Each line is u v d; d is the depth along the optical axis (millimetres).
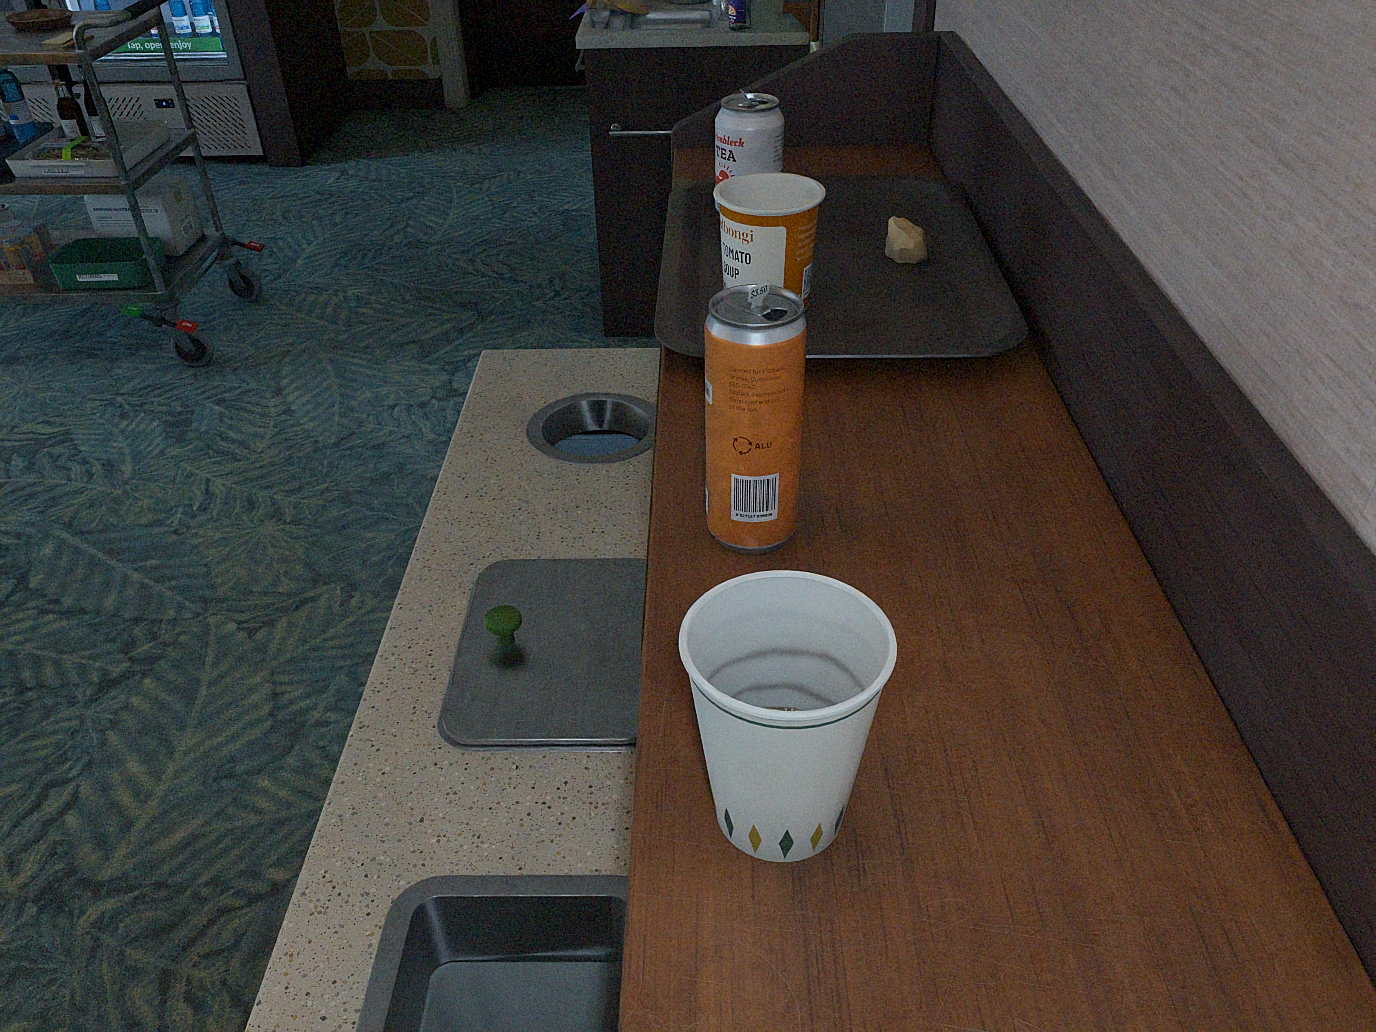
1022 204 925
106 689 2285
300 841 1963
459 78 5601
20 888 1897
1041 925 467
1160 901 475
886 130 1309
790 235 883
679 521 706
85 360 3481
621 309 3483
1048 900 476
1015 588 646
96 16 3210
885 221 1107
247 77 4743
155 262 3228
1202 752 542
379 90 5636
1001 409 811
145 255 3213
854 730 441
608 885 812
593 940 838
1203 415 591
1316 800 485
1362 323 485
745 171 1038
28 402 3270
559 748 921
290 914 800
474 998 932
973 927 466
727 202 879
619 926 826
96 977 1759
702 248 1060
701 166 1264
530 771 903
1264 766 530
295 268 4041
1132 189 743
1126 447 699
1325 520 494
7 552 2674
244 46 4669
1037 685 581
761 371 596
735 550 676
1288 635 507
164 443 3068
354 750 926
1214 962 452
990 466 750
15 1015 1711
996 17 1087
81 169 3129
